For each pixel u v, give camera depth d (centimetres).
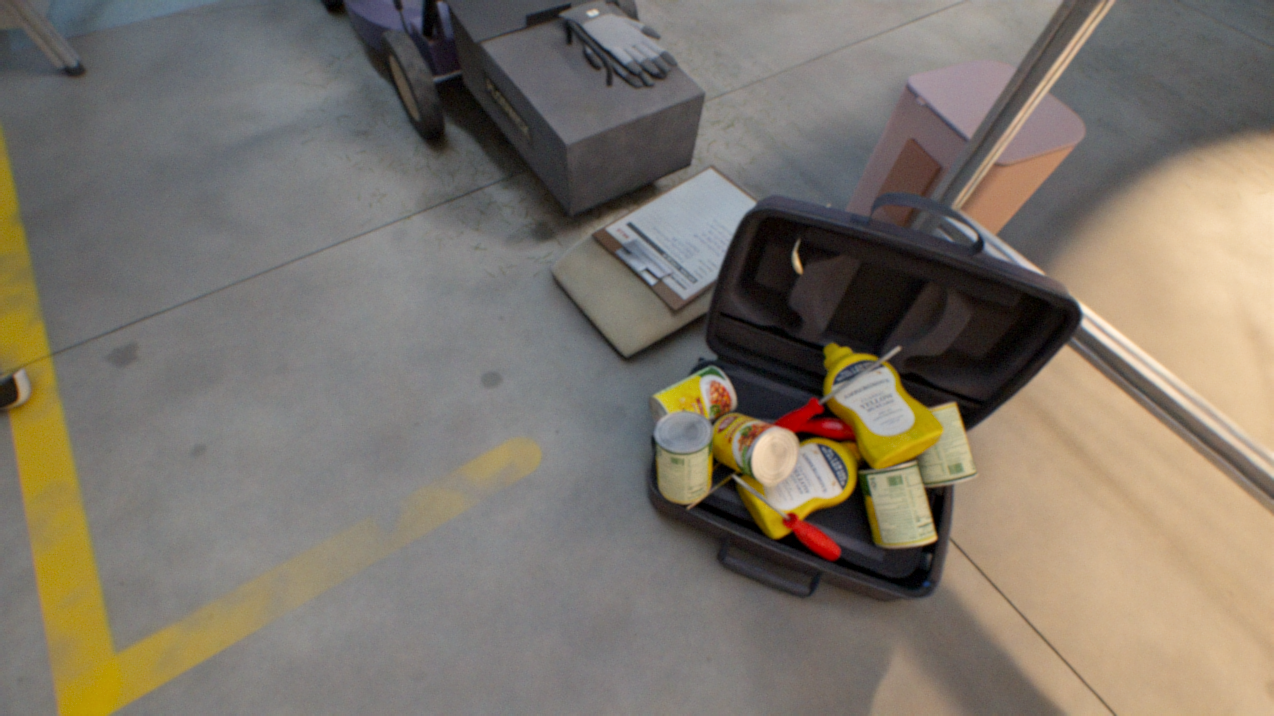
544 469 82.4
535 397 88.3
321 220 105.2
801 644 72.0
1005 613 74.9
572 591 74.1
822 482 68.6
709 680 69.5
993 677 71.0
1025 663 71.9
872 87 133.8
